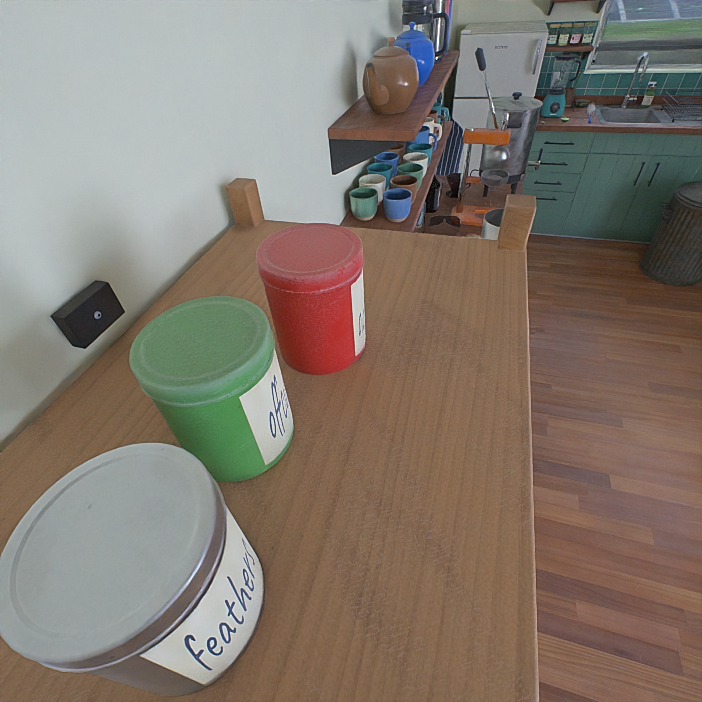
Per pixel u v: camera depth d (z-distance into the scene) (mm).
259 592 236
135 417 358
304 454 320
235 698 215
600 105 3184
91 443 340
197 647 183
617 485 1880
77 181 383
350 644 229
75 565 163
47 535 172
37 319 367
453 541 266
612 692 1364
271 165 731
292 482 304
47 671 229
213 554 170
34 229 352
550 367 2431
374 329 424
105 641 143
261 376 258
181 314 279
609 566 1639
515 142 1890
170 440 338
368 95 989
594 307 2806
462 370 375
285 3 689
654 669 1400
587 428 2110
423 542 267
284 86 730
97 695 220
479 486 292
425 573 253
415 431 330
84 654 140
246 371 241
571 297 2900
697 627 1478
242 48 594
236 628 208
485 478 297
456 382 365
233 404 250
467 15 3107
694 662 1407
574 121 2948
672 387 2269
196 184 545
